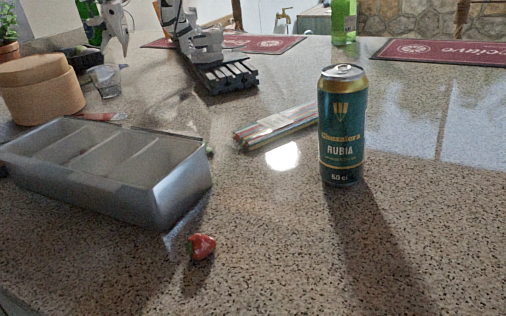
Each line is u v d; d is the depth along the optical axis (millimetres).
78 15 1574
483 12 3062
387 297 373
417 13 3311
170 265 441
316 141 661
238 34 1442
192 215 517
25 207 577
